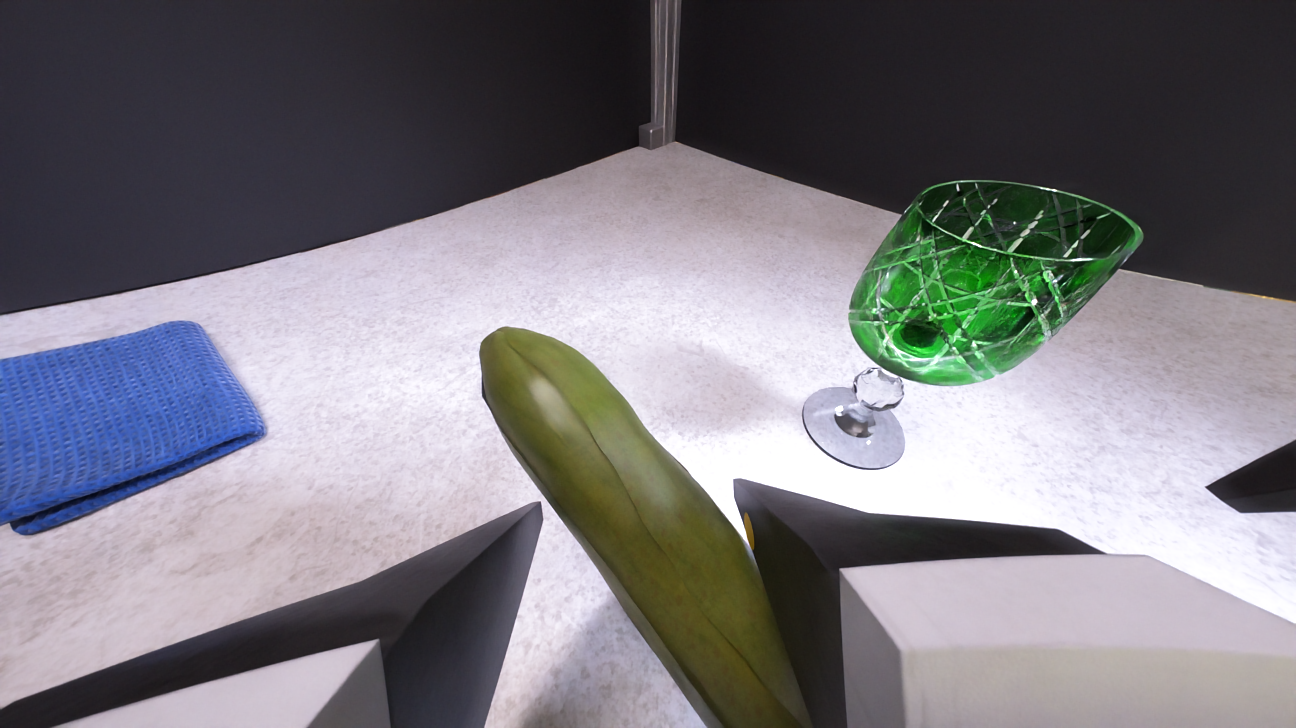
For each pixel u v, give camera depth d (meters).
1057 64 0.363
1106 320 0.352
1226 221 0.362
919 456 0.252
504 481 0.228
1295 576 0.222
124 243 0.312
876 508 0.227
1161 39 0.335
